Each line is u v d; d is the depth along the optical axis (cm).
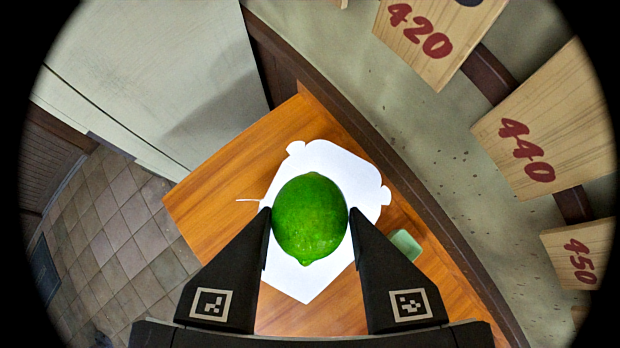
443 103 22.2
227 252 14.2
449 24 12.2
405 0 13.4
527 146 12.9
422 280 12.5
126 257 129.1
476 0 9.4
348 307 42.2
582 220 11.8
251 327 11.1
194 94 51.0
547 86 9.1
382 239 15.4
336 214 16.6
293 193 16.9
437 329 9.7
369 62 27.4
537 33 9.4
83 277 123.9
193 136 63.4
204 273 12.6
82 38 20.7
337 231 16.7
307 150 31.0
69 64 21.8
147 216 134.6
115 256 128.7
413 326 10.5
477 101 18.2
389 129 34.4
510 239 24.6
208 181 45.9
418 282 12.4
